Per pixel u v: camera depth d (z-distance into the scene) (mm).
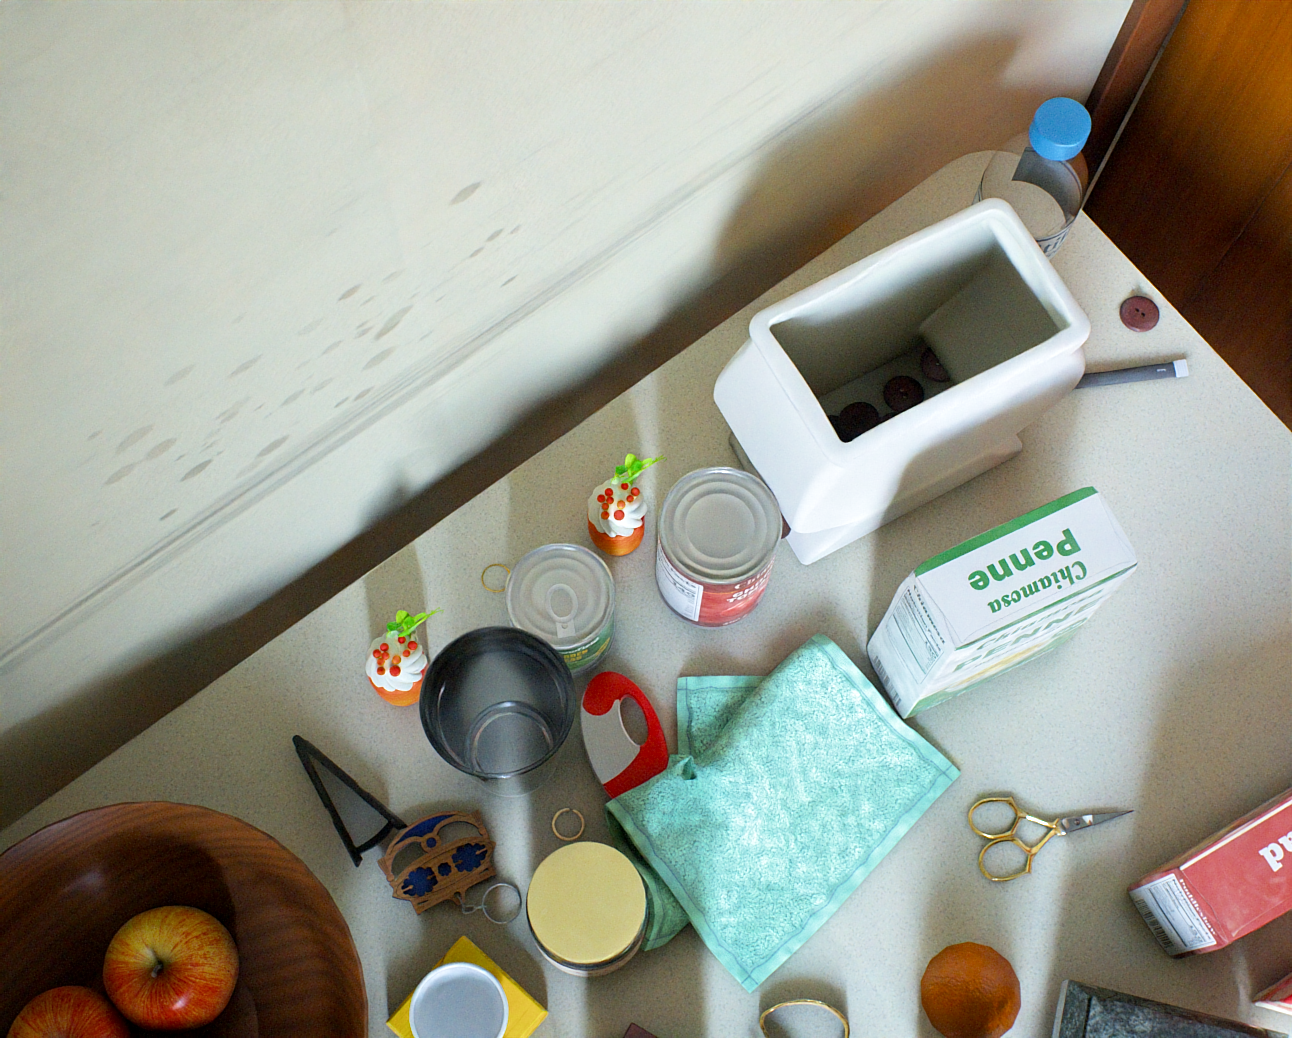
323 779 1118
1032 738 1144
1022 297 1118
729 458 1203
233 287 837
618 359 1267
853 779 1130
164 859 1088
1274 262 1523
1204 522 1191
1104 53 1429
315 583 1234
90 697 1135
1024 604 975
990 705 1151
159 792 1129
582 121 932
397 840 1111
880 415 1206
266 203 797
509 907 1108
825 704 1136
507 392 1178
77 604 1009
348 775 1120
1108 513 993
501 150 900
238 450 983
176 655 1173
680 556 1070
